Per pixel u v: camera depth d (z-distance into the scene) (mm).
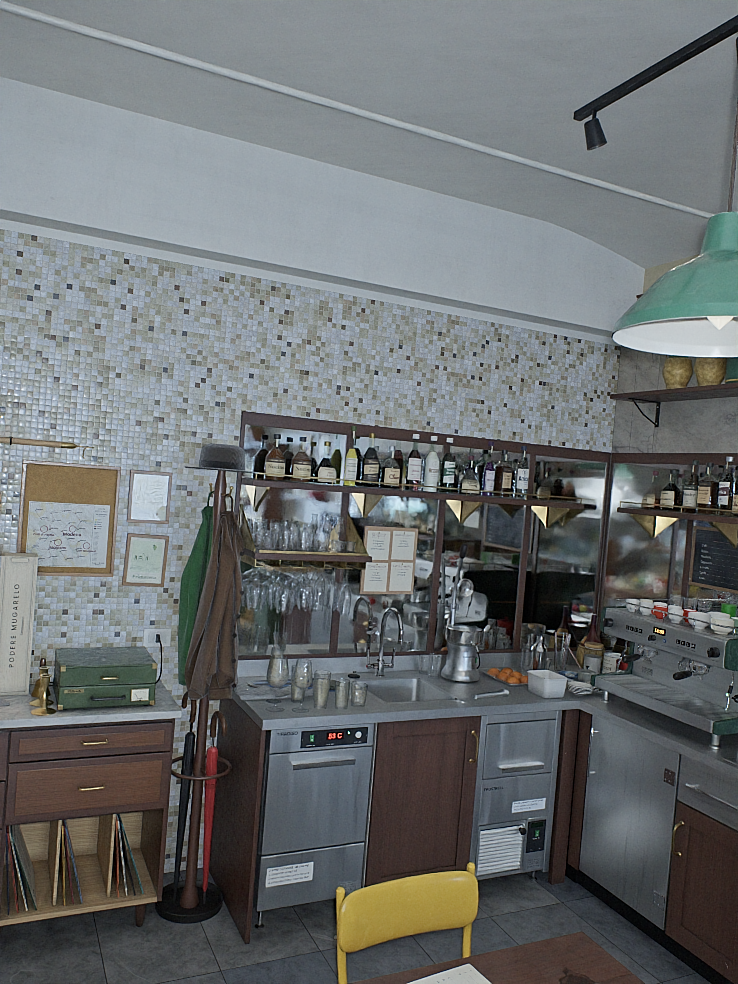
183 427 3506
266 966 2966
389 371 3926
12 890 3091
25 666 3139
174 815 3586
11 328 3189
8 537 3227
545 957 1879
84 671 2991
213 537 3278
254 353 3626
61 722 2905
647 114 2890
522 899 3602
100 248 3316
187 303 3484
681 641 3329
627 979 1819
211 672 3087
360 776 3300
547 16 2345
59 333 3266
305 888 3224
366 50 2610
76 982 2790
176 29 2576
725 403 3867
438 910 2100
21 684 3136
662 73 2555
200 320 3512
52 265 3241
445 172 3574
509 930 3340
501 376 4214
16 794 2866
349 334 3823
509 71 2670
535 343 4296
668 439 4184
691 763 3156
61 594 3327
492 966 1827
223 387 3573
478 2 2304
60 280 3257
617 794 3511
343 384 3824
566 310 4199
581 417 4461
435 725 3426
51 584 3308
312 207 3559
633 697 3517
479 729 3526
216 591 3106
